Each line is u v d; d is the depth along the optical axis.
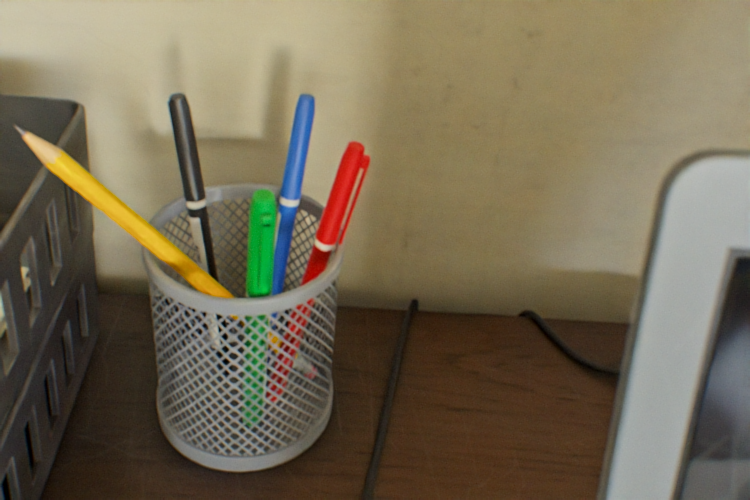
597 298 0.489
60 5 0.380
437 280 0.479
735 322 0.174
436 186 0.440
